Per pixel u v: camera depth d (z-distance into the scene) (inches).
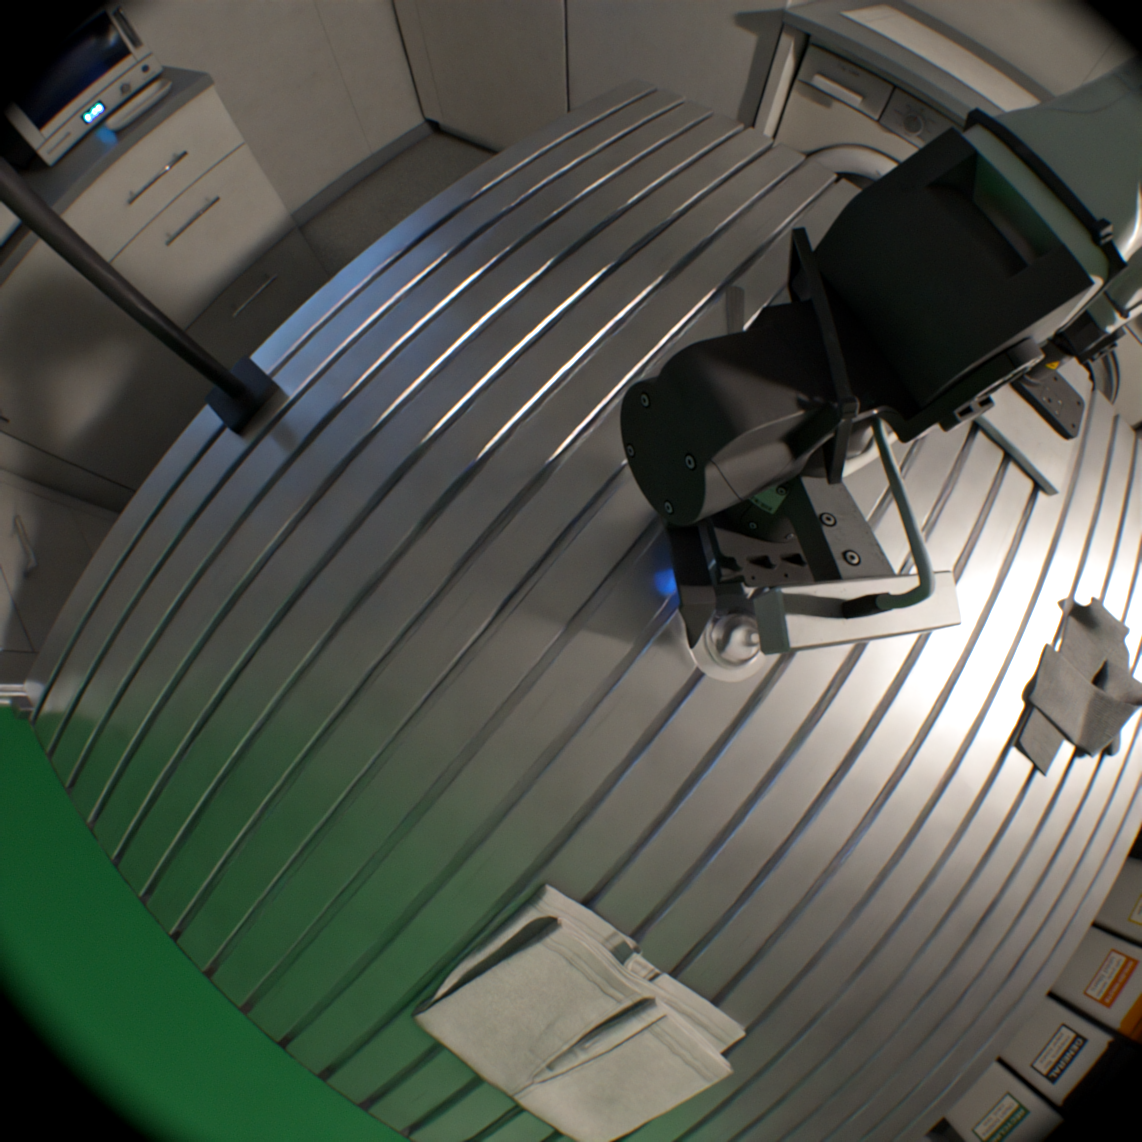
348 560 13.65
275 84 39.85
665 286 15.93
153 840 11.44
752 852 12.13
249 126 41.89
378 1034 10.51
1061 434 14.70
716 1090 10.24
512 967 10.83
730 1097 10.35
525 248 16.22
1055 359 12.96
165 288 33.32
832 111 31.12
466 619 13.38
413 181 62.11
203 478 14.14
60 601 25.43
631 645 13.34
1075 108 2.80
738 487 6.47
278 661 12.96
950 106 22.40
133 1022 6.89
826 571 7.43
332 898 11.50
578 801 12.40
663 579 13.73
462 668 13.55
